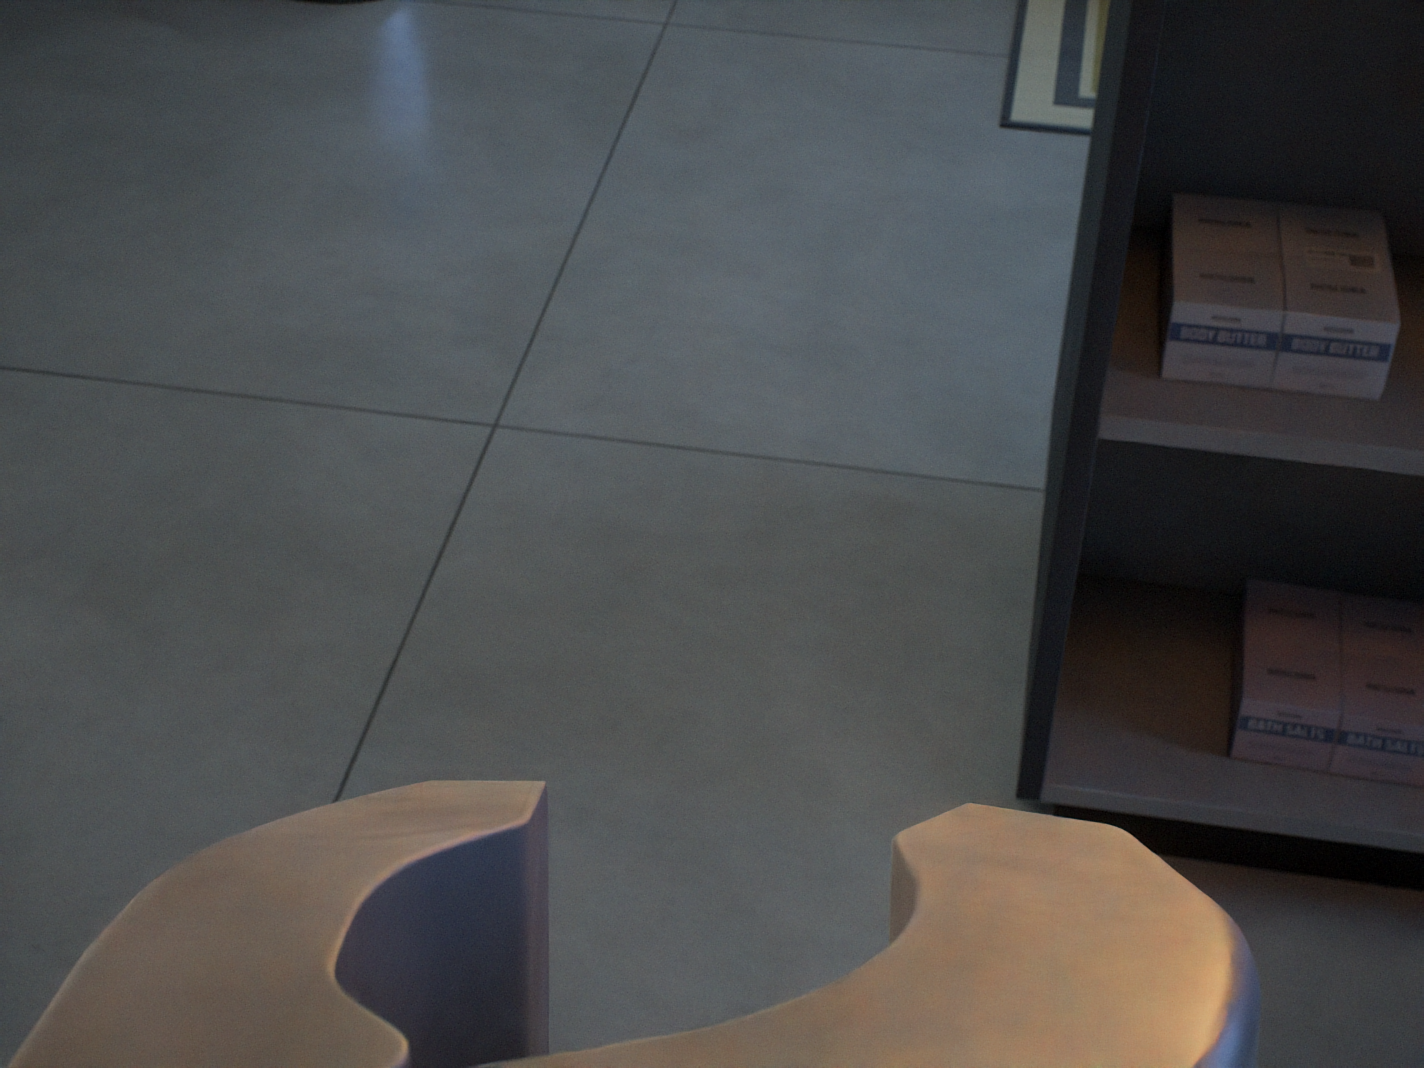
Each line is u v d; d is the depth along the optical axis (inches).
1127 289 63.88
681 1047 5.45
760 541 82.27
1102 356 57.76
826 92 109.52
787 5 116.93
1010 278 96.61
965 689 76.24
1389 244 65.59
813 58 112.31
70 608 78.66
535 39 113.38
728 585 80.28
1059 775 67.53
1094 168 66.50
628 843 70.40
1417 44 61.75
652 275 96.28
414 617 78.62
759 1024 5.58
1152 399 59.67
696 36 113.96
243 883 6.47
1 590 79.34
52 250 96.97
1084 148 105.64
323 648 77.27
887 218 100.33
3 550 81.07
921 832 7.48
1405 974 66.84
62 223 98.72
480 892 7.23
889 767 73.25
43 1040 5.45
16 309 93.33
